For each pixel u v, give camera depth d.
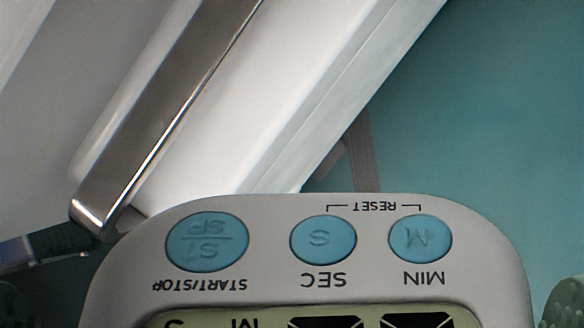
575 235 0.349
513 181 0.350
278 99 0.244
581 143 0.339
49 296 0.418
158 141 0.220
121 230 0.248
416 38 0.334
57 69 0.205
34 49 0.190
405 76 0.350
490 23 0.337
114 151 0.222
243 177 0.256
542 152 0.344
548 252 0.353
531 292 0.359
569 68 0.334
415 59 0.347
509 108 0.343
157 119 0.218
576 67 0.333
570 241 0.350
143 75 0.242
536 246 0.354
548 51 0.334
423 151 0.356
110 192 0.226
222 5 0.206
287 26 0.236
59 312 0.419
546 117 0.340
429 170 0.357
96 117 0.243
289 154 0.287
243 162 0.252
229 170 0.253
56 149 0.237
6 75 0.190
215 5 0.206
